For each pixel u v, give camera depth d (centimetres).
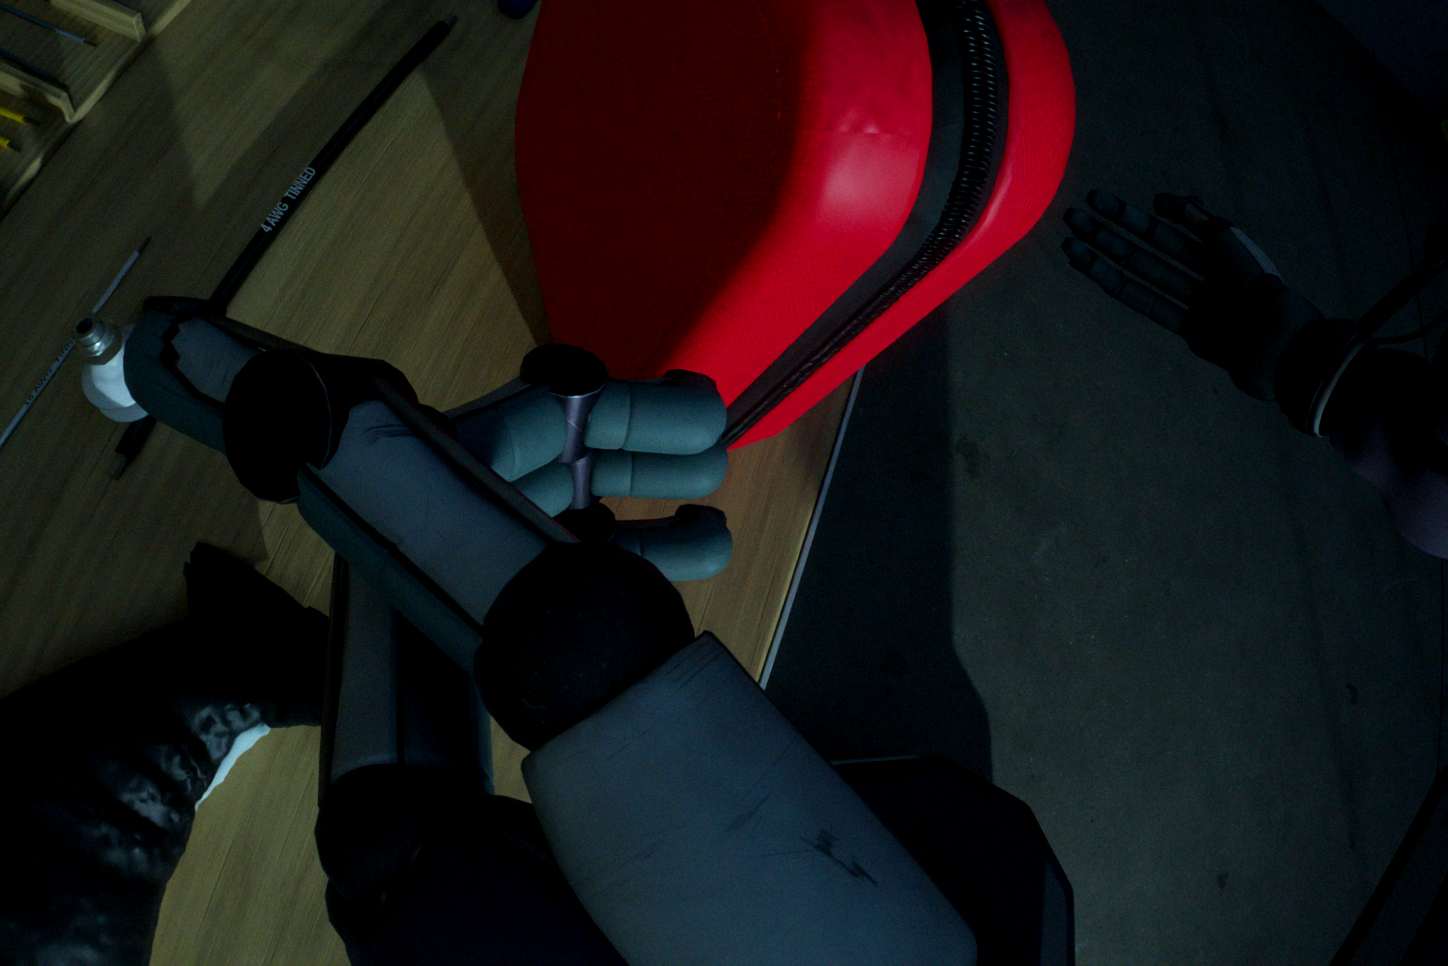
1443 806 47.2
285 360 8.6
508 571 8.1
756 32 18.7
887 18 17.7
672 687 7.5
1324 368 37.4
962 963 7.1
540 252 39.4
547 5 33.0
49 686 24.4
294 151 38.9
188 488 32.7
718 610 39.2
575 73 30.9
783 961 6.5
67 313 32.7
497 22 45.4
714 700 7.6
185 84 37.8
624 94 26.7
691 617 38.7
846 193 18.8
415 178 40.7
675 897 6.7
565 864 7.2
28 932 19.5
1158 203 51.9
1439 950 36.9
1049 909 109.2
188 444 33.2
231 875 28.7
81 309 33.0
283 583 33.0
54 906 20.4
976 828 109.5
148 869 23.9
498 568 8.1
